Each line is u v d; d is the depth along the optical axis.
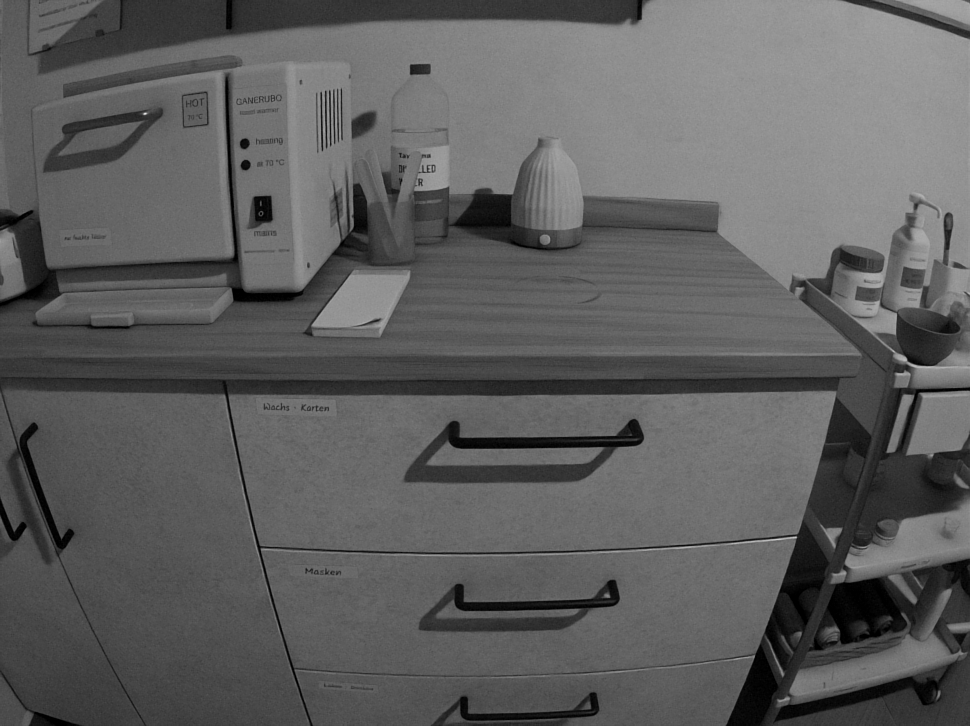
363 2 0.960
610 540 0.763
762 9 0.980
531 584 0.786
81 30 0.916
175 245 0.721
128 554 0.755
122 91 0.643
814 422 0.713
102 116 0.652
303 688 0.862
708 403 0.695
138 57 0.960
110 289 0.764
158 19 0.936
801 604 1.241
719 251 1.007
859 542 0.950
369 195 0.854
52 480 0.707
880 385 0.844
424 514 0.736
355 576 0.771
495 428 0.695
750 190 1.113
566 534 0.756
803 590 1.278
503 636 0.822
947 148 1.079
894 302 1.026
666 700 0.903
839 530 1.024
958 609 1.386
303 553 0.755
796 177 1.104
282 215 0.713
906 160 1.090
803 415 0.708
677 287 0.838
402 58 1.003
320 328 0.672
